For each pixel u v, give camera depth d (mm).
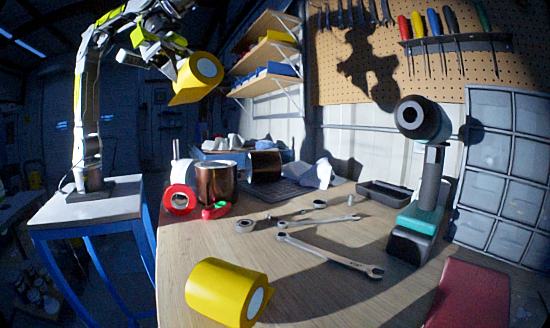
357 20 538
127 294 841
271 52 918
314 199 512
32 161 529
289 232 346
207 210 387
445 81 336
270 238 325
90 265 948
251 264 253
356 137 671
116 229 290
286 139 1100
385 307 155
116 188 430
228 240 313
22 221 862
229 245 298
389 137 548
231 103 2019
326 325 146
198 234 323
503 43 146
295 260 264
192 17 2726
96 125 350
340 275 225
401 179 524
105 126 3329
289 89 1046
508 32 106
